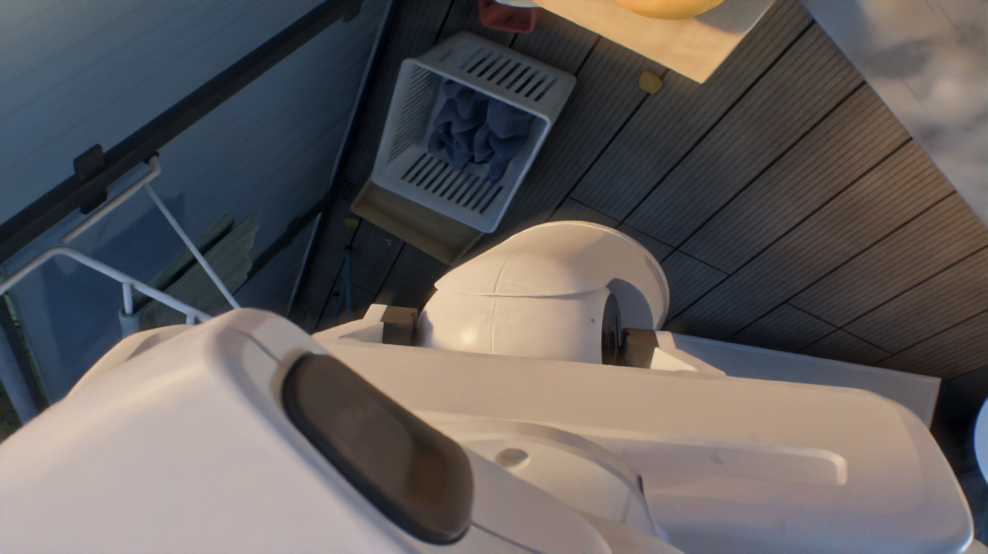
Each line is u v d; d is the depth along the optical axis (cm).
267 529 9.7
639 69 161.6
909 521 16.8
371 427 10.8
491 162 185.5
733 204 179.8
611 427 19.5
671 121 168.6
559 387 21.2
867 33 59.5
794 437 19.7
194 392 9.6
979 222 158.4
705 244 193.1
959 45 57.6
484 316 25.5
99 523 10.3
